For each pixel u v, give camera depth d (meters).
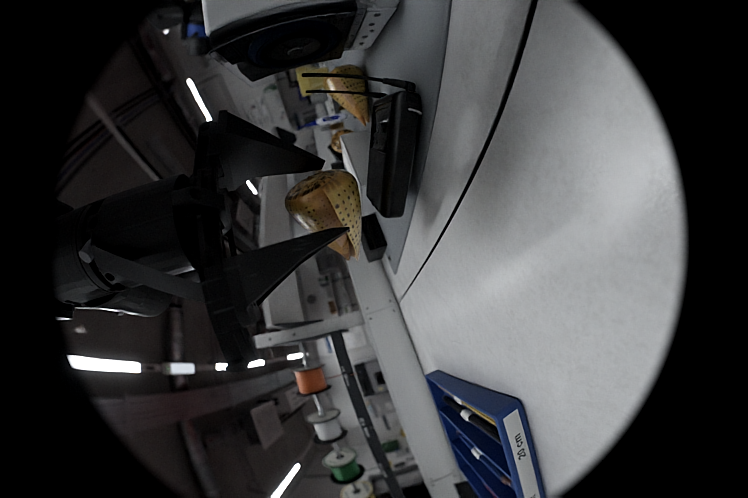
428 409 0.335
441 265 0.176
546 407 0.051
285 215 0.806
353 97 0.186
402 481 1.562
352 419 3.600
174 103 1.714
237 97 2.840
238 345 0.069
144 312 0.074
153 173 1.106
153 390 0.760
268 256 0.074
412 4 0.055
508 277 0.089
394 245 0.335
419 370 0.393
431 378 0.230
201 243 0.066
